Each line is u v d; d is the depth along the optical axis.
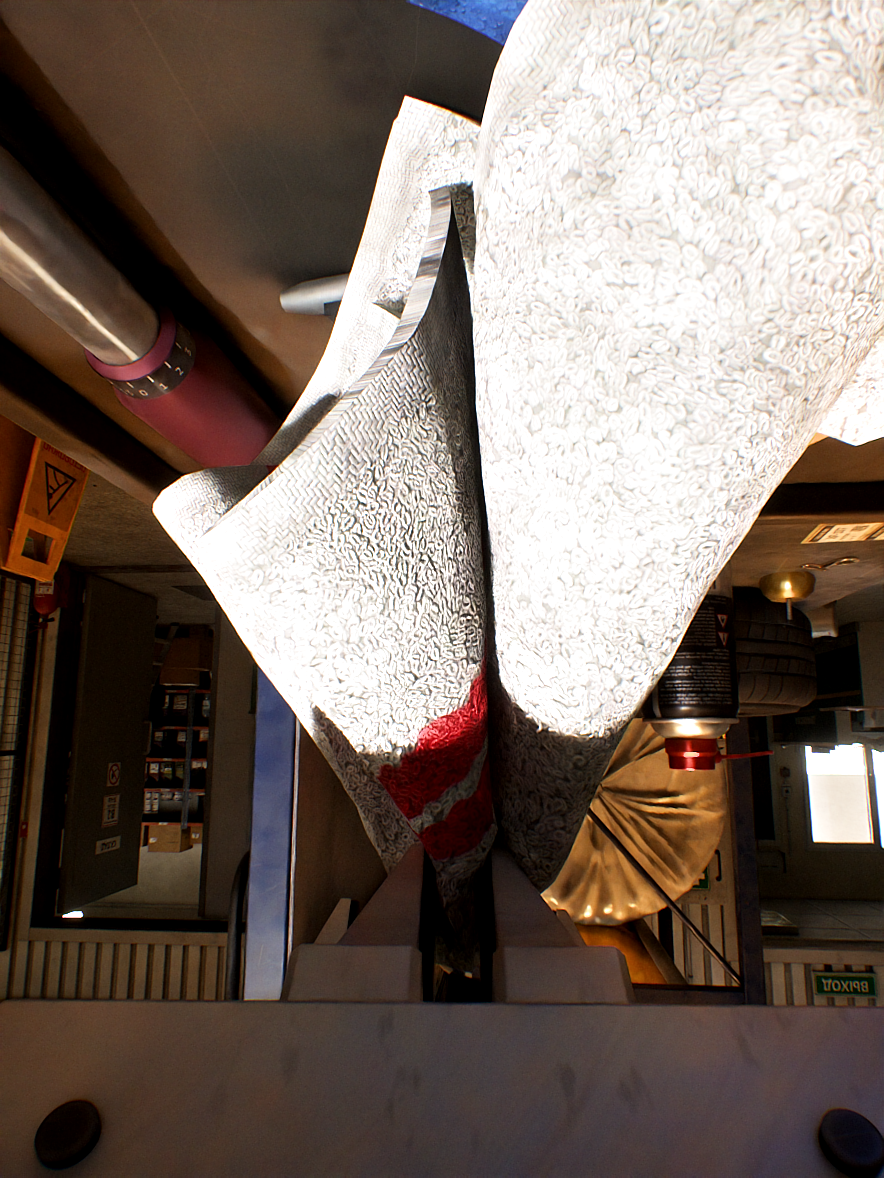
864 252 0.094
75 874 4.672
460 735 0.124
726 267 0.095
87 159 0.170
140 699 5.504
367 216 0.189
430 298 0.118
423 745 0.122
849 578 1.034
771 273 0.094
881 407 0.153
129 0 0.133
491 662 0.136
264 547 0.106
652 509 0.107
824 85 0.087
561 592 0.118
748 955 1.543
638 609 0.113
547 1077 0.084
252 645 0.163
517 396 0.115
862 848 8.417
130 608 5.382
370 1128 0.080
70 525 2.187
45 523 2.080
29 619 4.693
